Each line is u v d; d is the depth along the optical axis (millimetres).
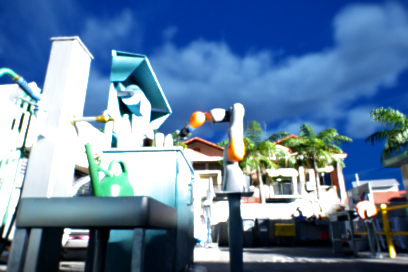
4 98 13862
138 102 2022
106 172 1112
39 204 924
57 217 907
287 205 10912
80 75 1405
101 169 1064
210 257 5111
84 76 1445
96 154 19903
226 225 10820
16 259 889
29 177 1166
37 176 1165
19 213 920
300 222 10691
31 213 917
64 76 1311
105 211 904
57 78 1310
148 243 1588
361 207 5460
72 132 1320
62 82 1302
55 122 1239
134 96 2022
